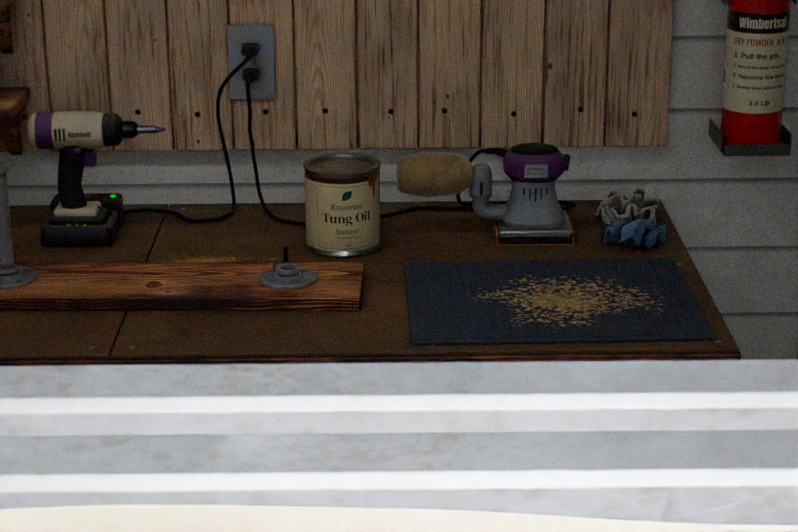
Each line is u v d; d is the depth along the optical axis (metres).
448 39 2.517
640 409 0.244
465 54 2.526
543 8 2.503
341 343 2.071
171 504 0.221
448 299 2.201
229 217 2.550
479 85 2.543
